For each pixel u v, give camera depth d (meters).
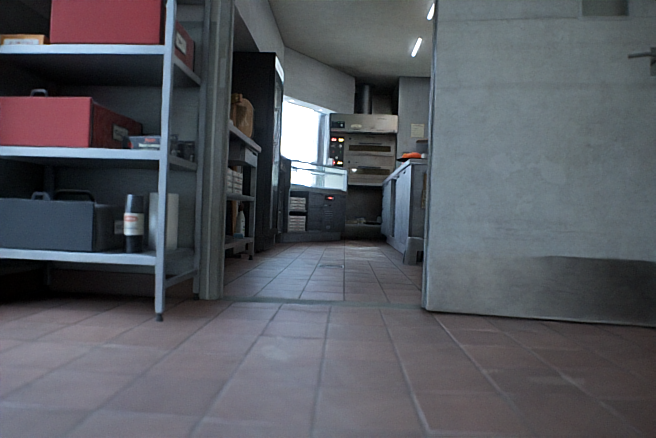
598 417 0.924
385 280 2.852
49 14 2.015
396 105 7.508
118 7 1.584
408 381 1.109
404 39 5.666
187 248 1.975
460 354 1.346
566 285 1.815
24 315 1.576
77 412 0.857
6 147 1.600
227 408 0.913
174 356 1.221
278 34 5.531
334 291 2.373
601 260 1.787
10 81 1.799
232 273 2.898
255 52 4.302
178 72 1.789
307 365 1.197
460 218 1.900
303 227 6.252
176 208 1.873
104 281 2.026
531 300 1.843
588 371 1.215
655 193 1.746
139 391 0.973
